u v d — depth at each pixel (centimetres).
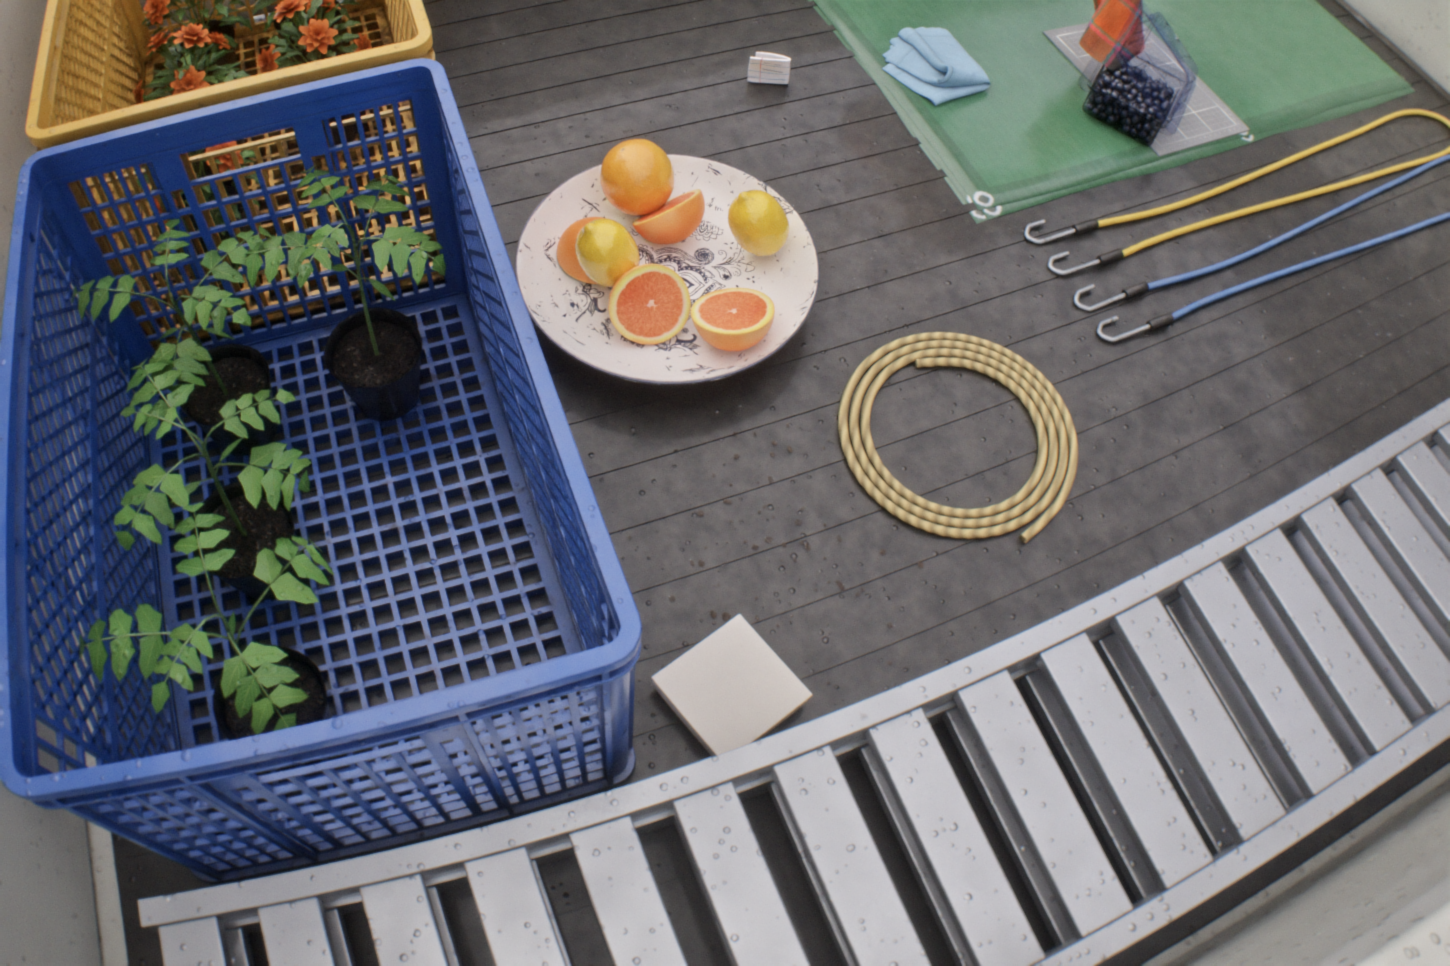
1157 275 108.3
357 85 82.5
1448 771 68.8
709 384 98.8
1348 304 104.8
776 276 106.0
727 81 130.0
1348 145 124.5
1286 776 66.2
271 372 98.2
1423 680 66.3
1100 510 88.6
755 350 98.6
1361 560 74.3
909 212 114.7
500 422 94.1
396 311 93.3
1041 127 124.9
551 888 67.0
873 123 125.1
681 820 63.5
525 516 87.5
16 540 55.6
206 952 55.2
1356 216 115.0
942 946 63.1
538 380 62.3
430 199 94.4
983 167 119.7
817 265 102.7
